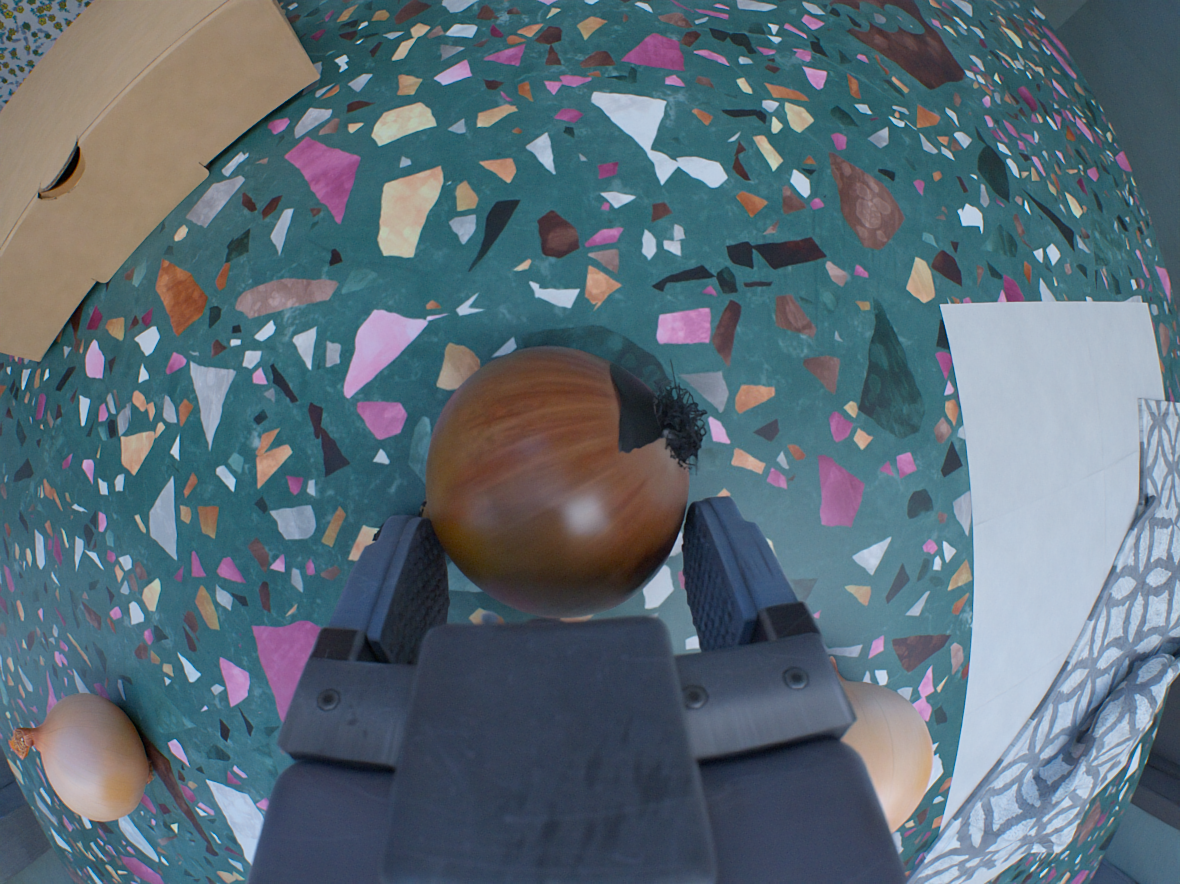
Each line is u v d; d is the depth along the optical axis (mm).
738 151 188
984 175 192
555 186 185
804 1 196
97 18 115
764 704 64
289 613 174
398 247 183
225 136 170
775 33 194
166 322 180
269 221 183
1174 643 151
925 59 197
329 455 178
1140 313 193
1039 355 187
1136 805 285
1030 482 183
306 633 174
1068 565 181
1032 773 170
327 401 179
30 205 102
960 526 181
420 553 117
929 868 166
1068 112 202
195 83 131
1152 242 199
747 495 180
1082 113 203
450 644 53
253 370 179
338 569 176
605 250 184
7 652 163
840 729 59
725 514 116
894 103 193
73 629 169
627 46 191
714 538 110
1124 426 187
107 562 172
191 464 177
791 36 194
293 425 179
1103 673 173
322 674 70
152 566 173
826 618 178
